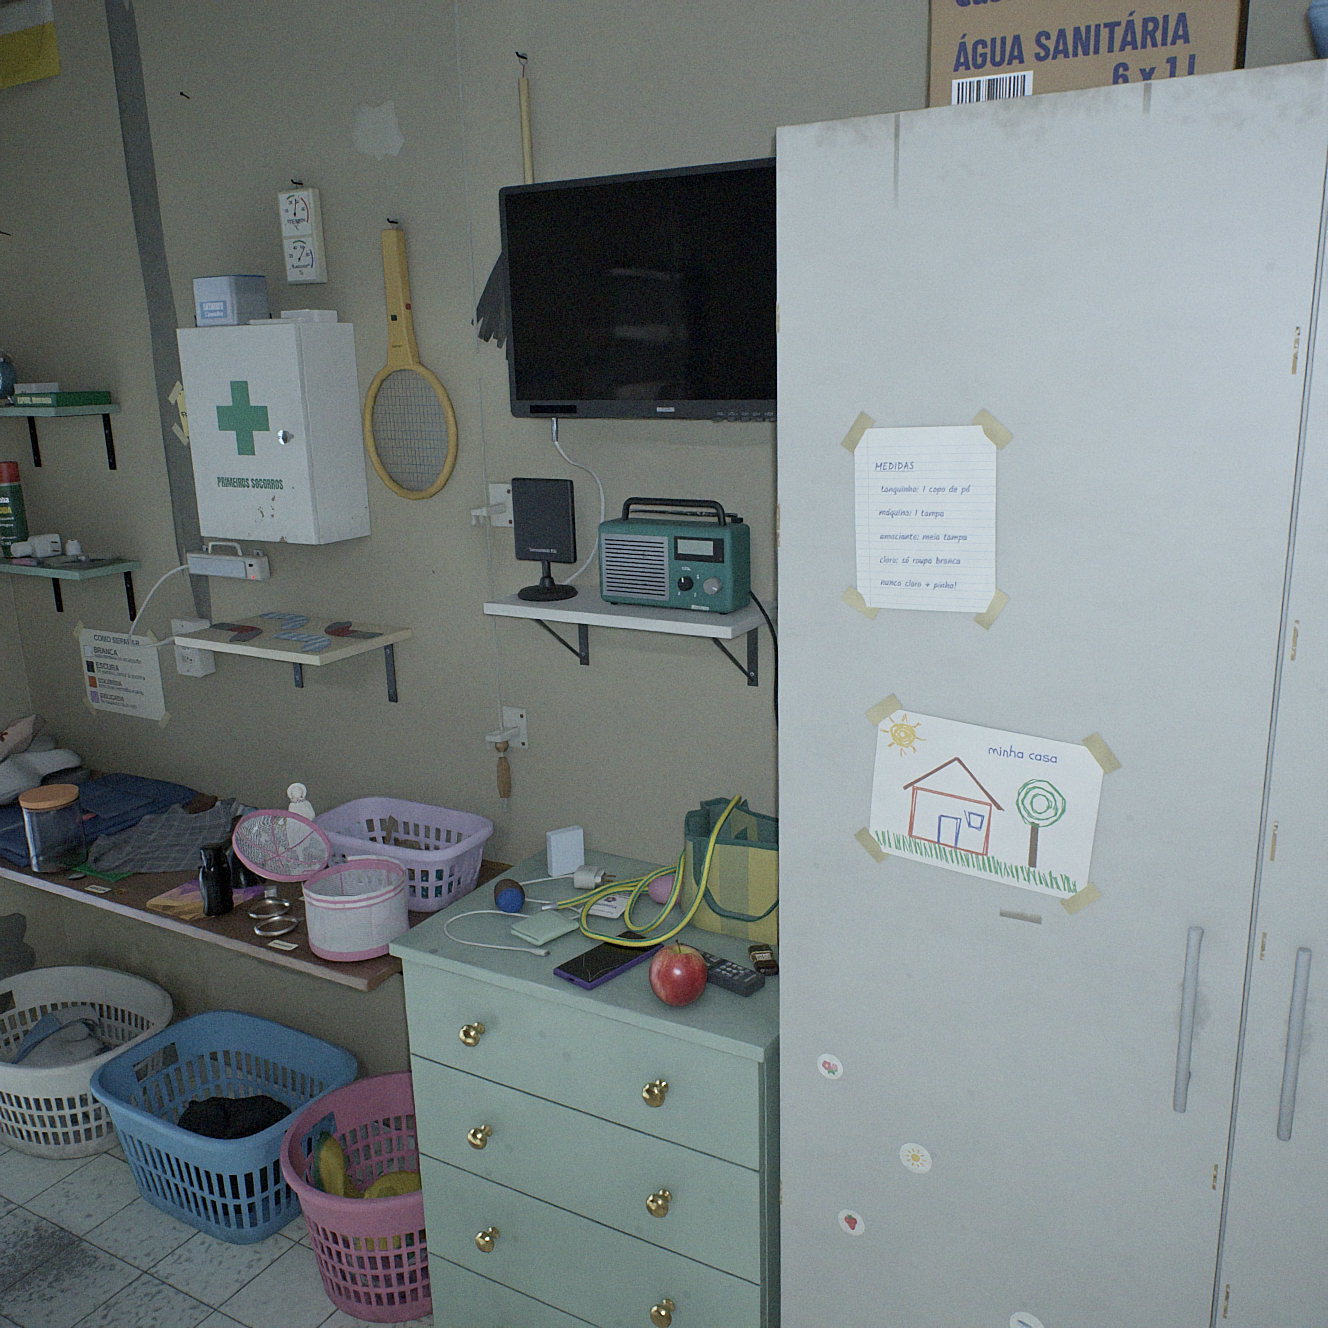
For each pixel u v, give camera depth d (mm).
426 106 1991
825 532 1323
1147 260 1105
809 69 1665
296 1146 2261
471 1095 1845
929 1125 1426
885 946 1402
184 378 2218
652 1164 1691
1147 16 1190
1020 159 1139
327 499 2159
